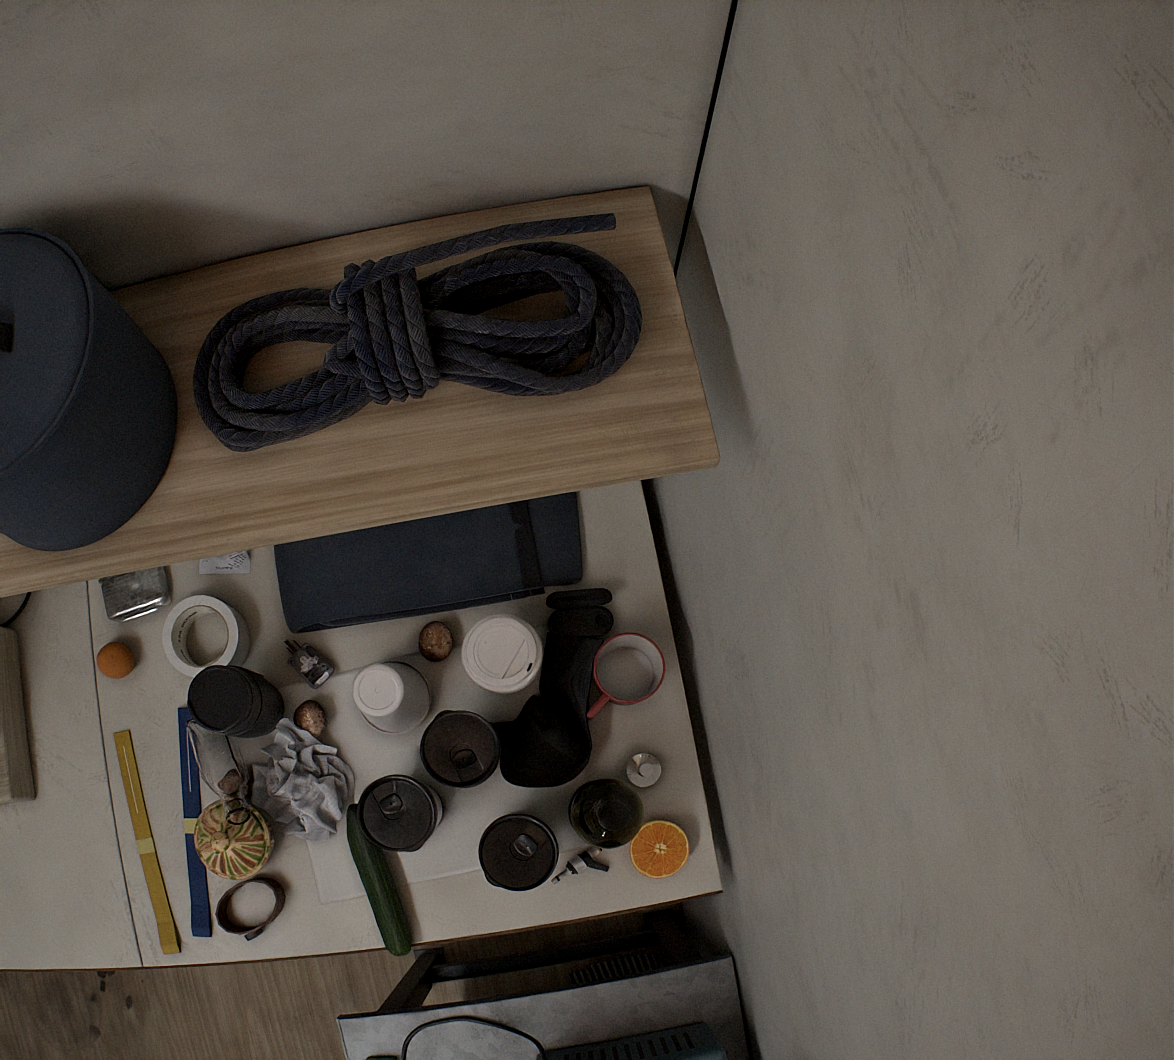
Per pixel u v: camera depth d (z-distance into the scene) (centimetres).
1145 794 28.5
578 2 53.2
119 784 118.0
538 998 125.6
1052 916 35.9
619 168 72.7
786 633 75.9
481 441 70.0
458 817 117.8
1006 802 40.0
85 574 67.7
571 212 74.4
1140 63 21.4
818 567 64.5
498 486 69.2
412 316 62.6
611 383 71.0
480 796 118.4
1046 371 31.6
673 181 75.7
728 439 84.0
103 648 117.6
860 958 66.3
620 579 124.8
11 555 67.8
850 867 66.6
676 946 151.4
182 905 114.5
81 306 54.8
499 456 69.7
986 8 28.4
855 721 61.4
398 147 64.9
